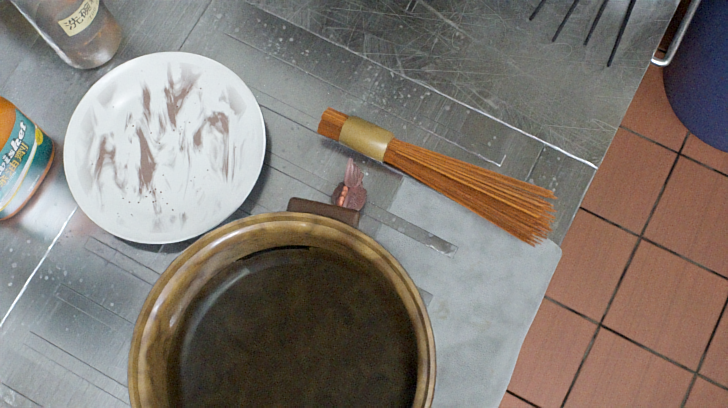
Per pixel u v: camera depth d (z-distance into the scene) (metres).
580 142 0.888
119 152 0.894
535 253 0.852
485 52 0.921
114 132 0.901
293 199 0.797
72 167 0.878
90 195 0.870
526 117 0.898
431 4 0.940
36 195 0.895
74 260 0.873
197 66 0.906
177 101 0.908
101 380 0.835
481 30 0.928
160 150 0.893
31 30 0.930
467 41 0.925
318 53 0.928
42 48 0.943
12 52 0.918
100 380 0.835
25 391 0.837
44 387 0.838
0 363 0.846
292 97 0.915
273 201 0.883
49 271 0.871
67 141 0.885
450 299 0.846
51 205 0.891
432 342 0.736
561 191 0.873
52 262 0.874
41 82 0.932
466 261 0.856
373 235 0.868
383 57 0.924
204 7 0.950
